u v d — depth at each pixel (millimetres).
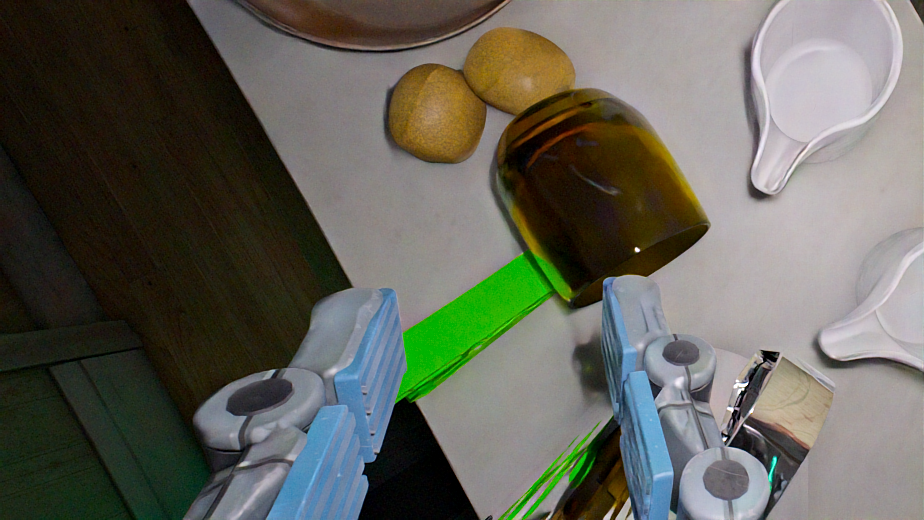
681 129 323
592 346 320
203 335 1101
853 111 319
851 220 324
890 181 325
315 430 91
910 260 240
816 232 324
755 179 250
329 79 320
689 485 93
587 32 323
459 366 313
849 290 323
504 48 281
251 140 1110
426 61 322
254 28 320
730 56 324
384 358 115
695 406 115
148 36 1110
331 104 320
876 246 317
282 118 320
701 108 324
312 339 108
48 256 1095
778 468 155
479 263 320
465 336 286
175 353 1100
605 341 139
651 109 323
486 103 322
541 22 323
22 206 1097
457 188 321
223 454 89
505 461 318
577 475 160
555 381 320
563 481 158
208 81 1111
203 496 86
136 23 1110
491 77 279
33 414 940
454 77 286
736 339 322
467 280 320
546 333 320
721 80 324
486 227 320
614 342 125
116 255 1101
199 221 1105
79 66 1107
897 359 243
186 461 1068
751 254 323
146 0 1111
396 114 275
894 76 242
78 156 1103
